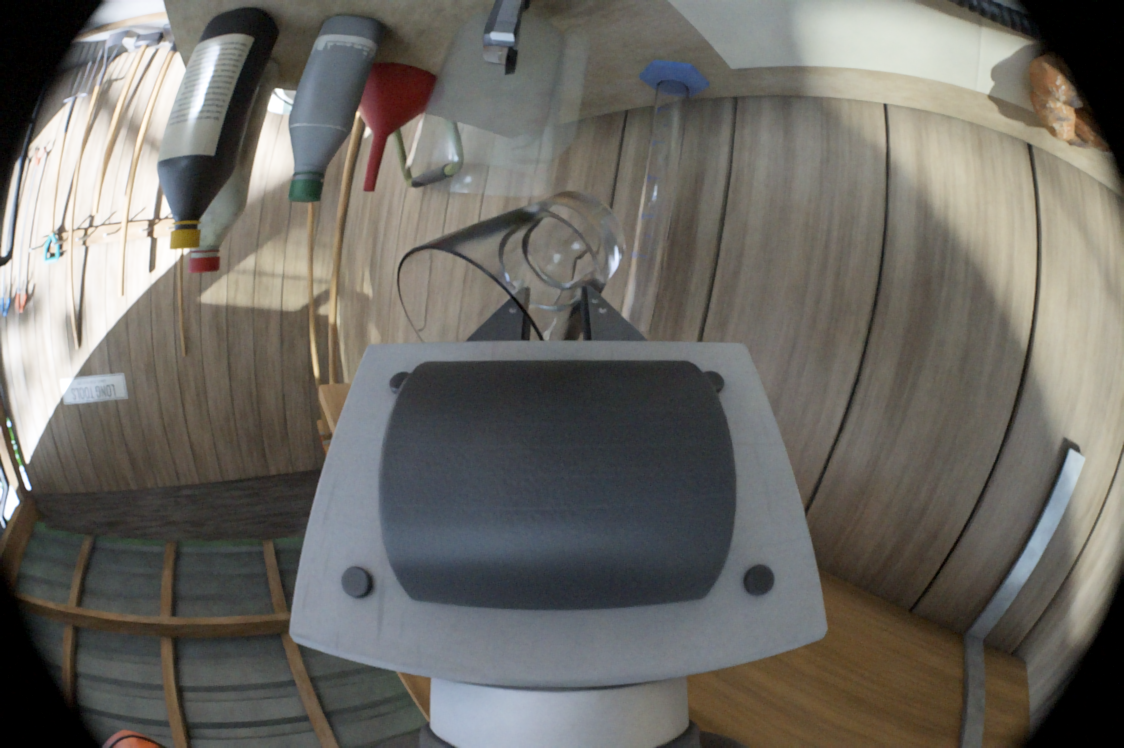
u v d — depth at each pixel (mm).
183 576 1105
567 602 52
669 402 56
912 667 118
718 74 234
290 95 909
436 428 52
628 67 261
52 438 518
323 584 54
